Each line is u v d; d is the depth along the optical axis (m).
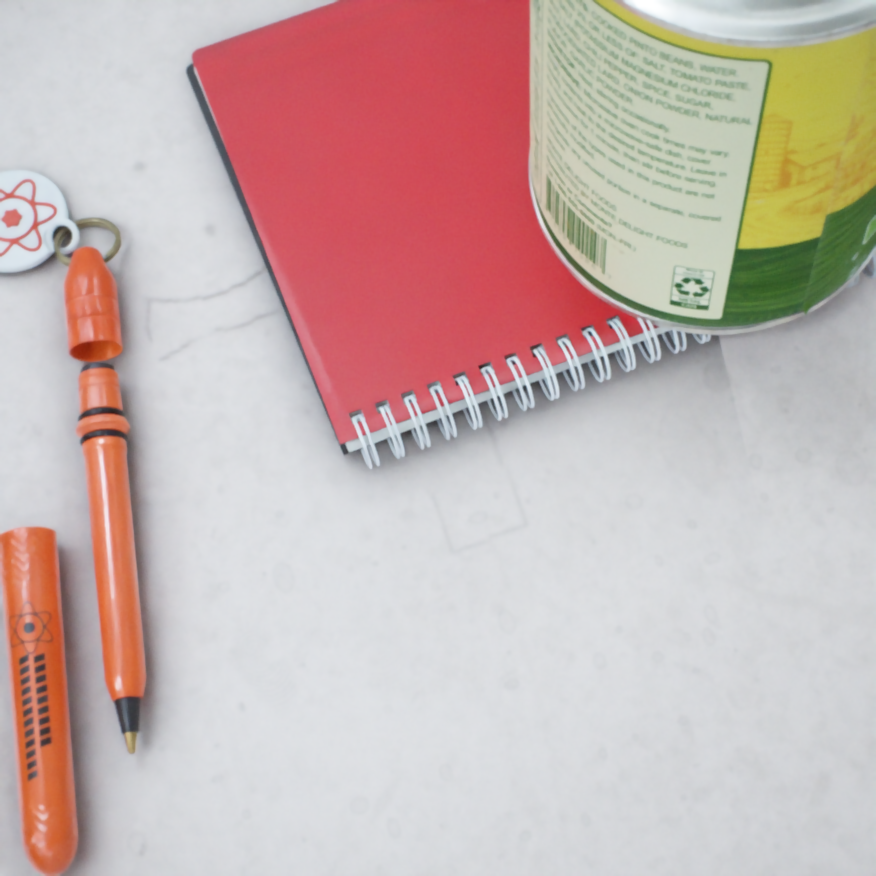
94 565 0.400
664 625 0.402
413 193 0.427
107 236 0.432
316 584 0.406
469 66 0.438
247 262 0.429
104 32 0.448
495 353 0.412
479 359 0.412
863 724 0.395
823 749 0.394
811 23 0.322
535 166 0.411
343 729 0.396
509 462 0.414
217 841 0.389
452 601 0.404
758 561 0.406
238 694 0.398
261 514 0.411
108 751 0.395
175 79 0.444
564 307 0.416
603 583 0.405
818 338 0.422
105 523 0.400
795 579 0.405
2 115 0.441
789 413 0.417
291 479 0.413
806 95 0.335
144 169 0.437
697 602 0.404
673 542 0.408
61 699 0.390
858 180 0.370
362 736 0.395
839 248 0.393
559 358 0.412
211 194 0.435
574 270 0.417
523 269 0.419
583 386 0.413
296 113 0.435
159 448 0.416
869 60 0.331
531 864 0.387
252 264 0.429
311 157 0.430
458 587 0.405
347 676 0.399
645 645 0.401
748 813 0.390
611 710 0.397
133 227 0.432
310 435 0.416
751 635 0.401
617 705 0.397
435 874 0.387
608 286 0.410
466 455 0.414
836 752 0.393
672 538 0.408
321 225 0.424
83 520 0.411
